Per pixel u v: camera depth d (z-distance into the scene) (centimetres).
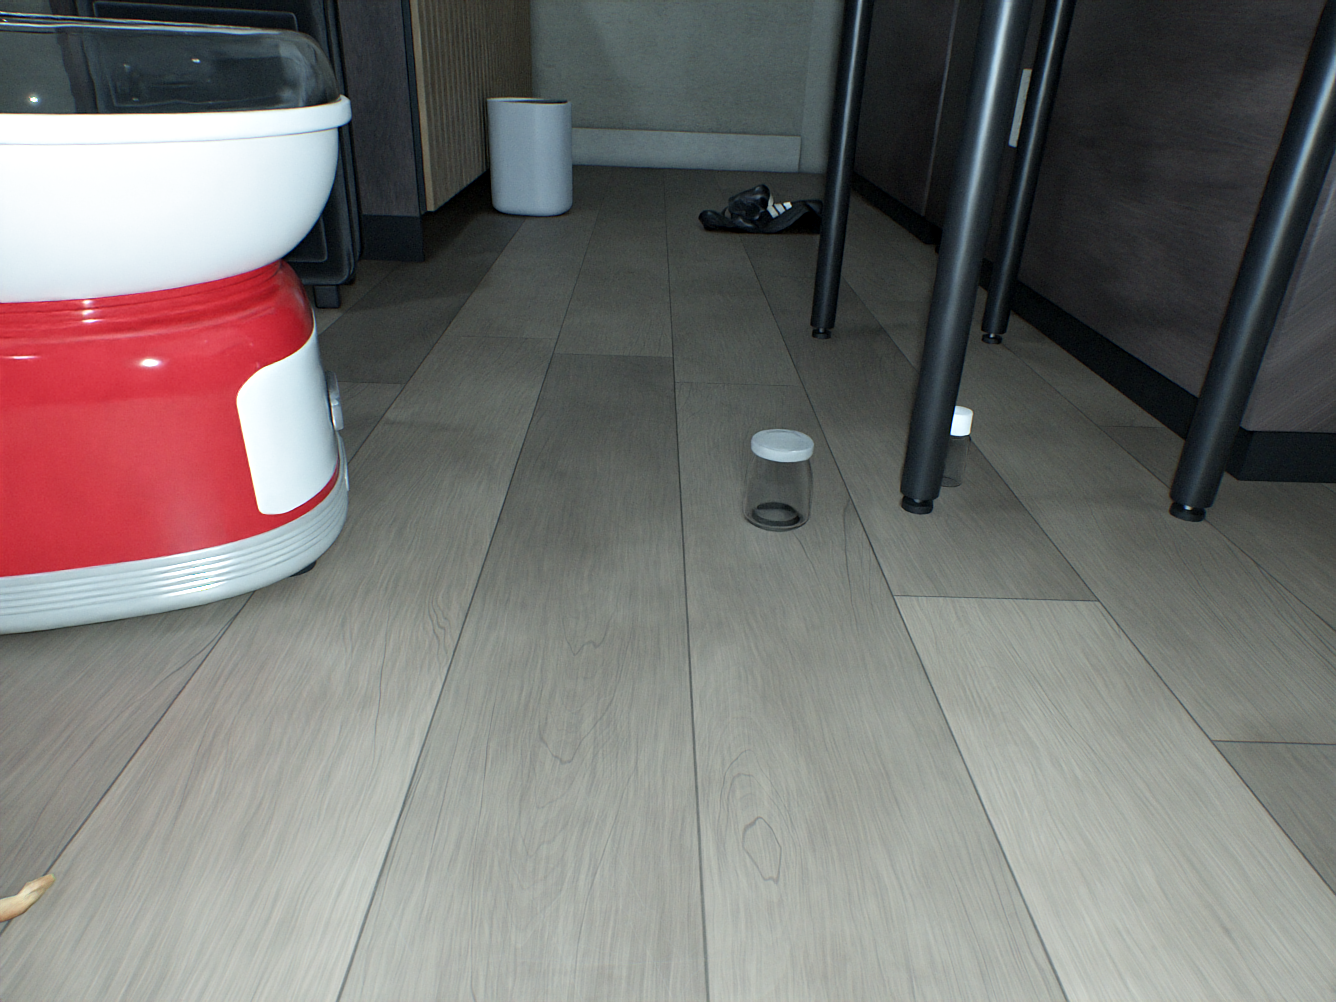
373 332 144.5
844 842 55.4
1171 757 63.4
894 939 49.6
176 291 67.8
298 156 68.3
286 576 77.6
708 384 128.6
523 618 75.3
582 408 118.5
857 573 83.8
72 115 54.5
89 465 66.4
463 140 211.8
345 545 84.9
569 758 61.0
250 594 77.1
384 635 72.6
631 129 337.2
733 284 182.3
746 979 47.2
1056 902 52.2
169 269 64.3
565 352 139.2
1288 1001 47.6
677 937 49.2
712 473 102.1
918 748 63.1
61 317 64.0
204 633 72.0
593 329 150.7
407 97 175.8
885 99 257.7
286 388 73.7
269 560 75.5
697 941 49.0
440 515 90.9
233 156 62.8
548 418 114.9
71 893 50.6
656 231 229.6
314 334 79.7
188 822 55.1
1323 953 50.2
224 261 67.4
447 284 173.7
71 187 56.7
